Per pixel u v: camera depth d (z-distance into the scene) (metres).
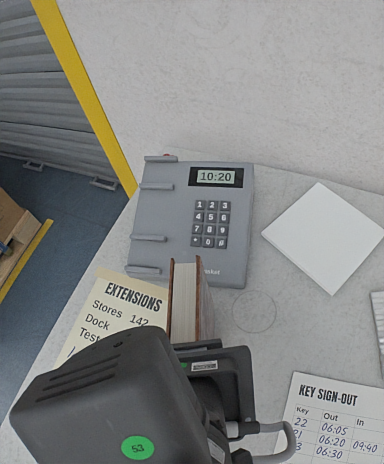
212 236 0.470
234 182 0.485
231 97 0.503
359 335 0.391
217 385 0.206
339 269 0.437
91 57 0.539
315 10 0.323
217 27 0.400
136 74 0.539
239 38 0.402
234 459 0.147
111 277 0.502
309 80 0.414
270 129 0.528
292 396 0.364
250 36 0.393
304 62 0.393
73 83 0.617
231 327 0.430
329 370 0.375
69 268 1.390
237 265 0.450
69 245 1.461
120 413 0.080
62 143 1.536
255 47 0.405
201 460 0.089
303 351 0.395
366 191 0.514
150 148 0.722
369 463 0.299
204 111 0.556
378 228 0.461
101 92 0.617
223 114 0.544
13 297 1.352
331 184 0.534
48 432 0.078
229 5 0.363
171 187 0.494
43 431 0.078
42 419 0.078
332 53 0.362
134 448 0.081
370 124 0.426
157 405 0.083
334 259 0.447
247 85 0.469
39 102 1.319
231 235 0.464
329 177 0.561
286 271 0.461
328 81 0.401
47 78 1.140
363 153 0.478
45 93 1.233
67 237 1.489
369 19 0.300
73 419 0.079
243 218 0.468
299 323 0.417
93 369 0.096
